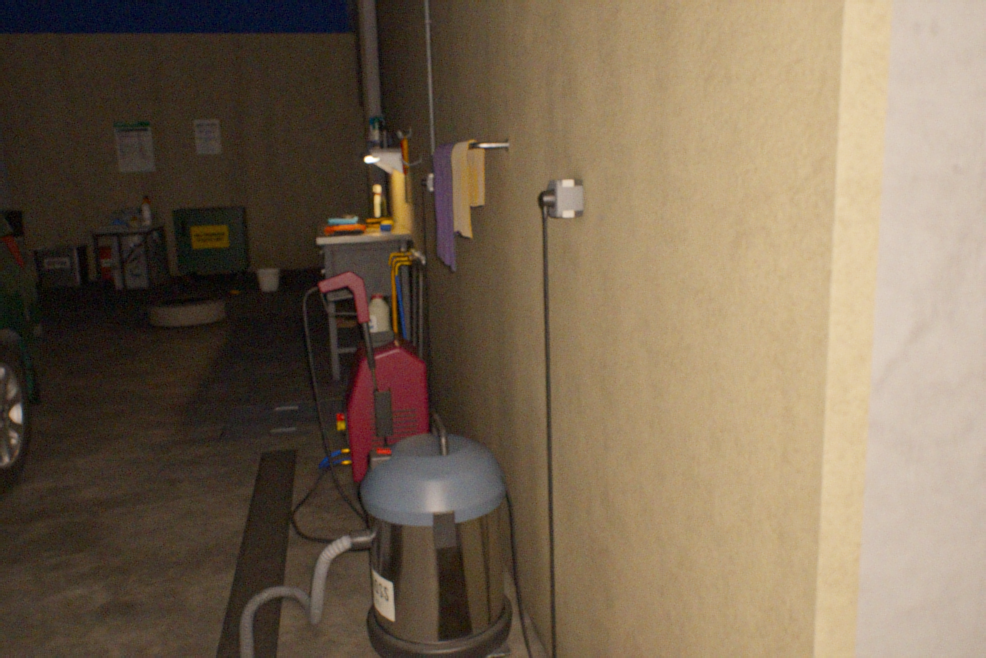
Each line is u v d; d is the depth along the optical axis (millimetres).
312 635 2289
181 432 4127
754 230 958
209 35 10093
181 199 10370
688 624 1227
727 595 1092
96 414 4487
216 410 4491
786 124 876
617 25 1347
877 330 836
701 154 1079
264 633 2312
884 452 865
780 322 915
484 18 2400
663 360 1253
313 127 10528
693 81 1087
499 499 2002
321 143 10583
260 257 10689
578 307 1671
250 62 10241
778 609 963
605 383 1534
